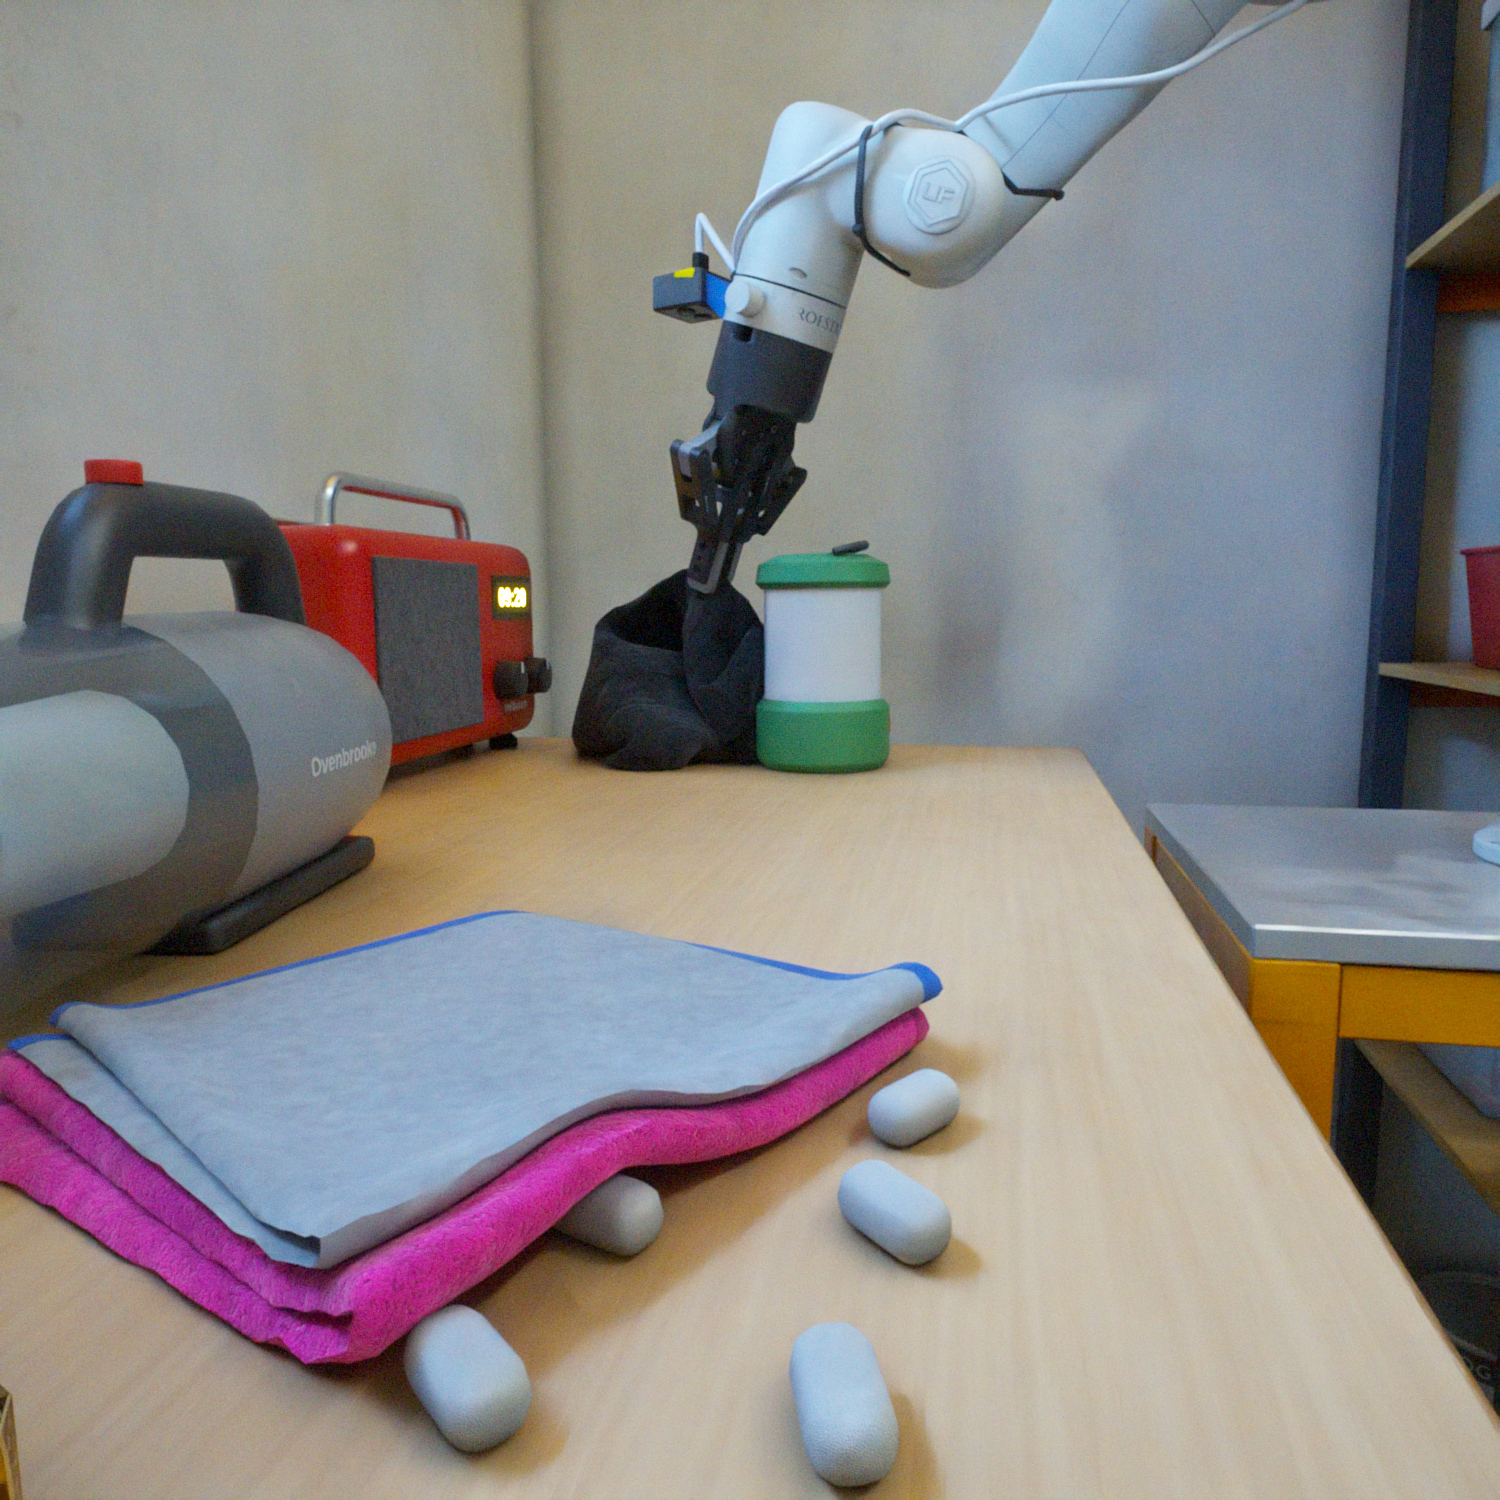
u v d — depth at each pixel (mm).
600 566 1406
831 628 684
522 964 288
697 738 715
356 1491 133
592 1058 228
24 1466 138
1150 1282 173
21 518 649
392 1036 240
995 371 1272
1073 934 354
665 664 756
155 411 751
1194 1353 157
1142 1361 155
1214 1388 150
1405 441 1142
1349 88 1160
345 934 361
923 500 1309
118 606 325
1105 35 618
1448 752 1220
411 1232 160
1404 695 1173
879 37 1254
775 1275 175
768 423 718
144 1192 187
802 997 258
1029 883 419
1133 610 1273
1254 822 726
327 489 635
